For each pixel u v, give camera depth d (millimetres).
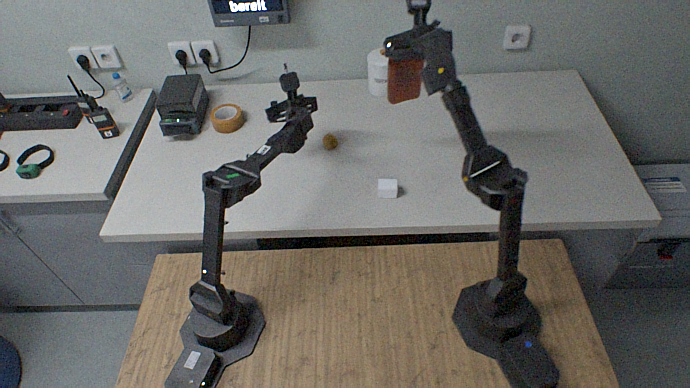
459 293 1215
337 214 1351
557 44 1708
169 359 1142
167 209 1404
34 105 1722
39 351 2059
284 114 1272
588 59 1753
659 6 1596
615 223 1287
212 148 1578
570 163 1432
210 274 1048
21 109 1722
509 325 1063
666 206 1857
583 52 1731
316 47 1727
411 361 1103
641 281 2028
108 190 1500
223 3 1499
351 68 1793
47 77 1838
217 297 1053
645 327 1968
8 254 1786
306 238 2389
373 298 1220
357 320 1181
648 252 1863
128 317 2145
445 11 1617
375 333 1155
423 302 1204
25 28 1681
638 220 1276
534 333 1122
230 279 1286
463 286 1228
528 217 1303
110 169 1538
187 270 1314
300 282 1266
